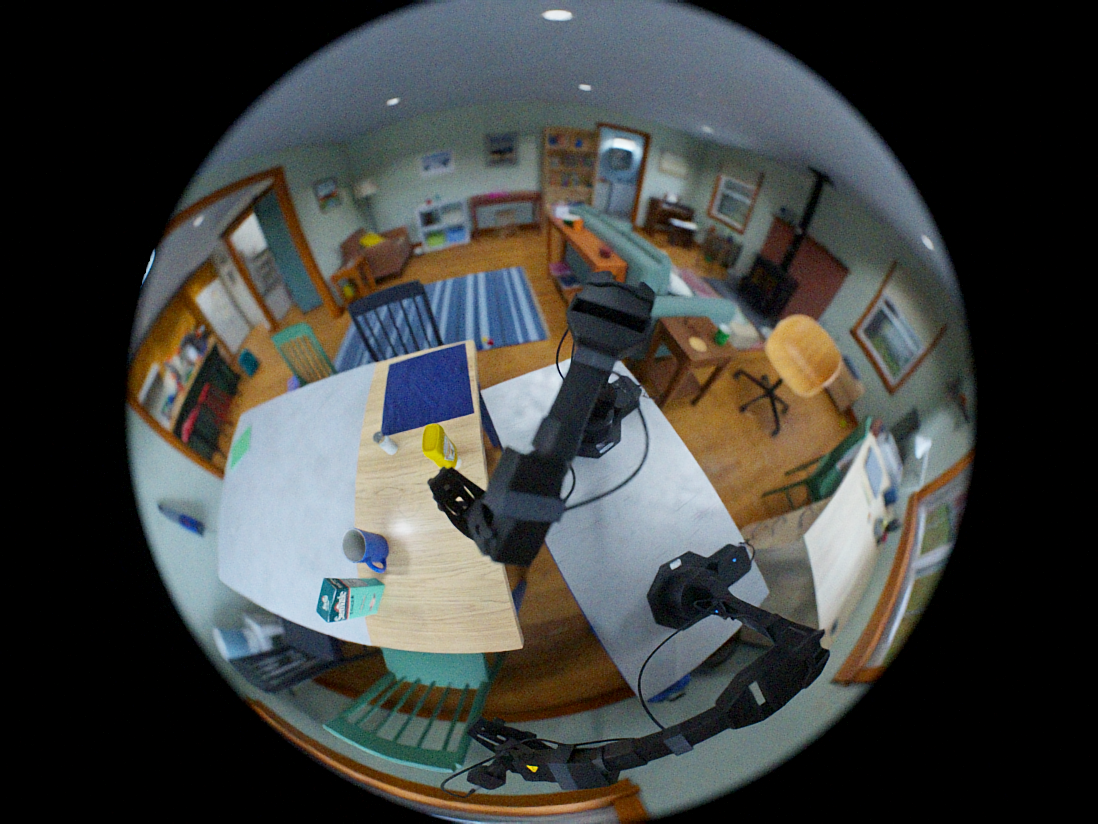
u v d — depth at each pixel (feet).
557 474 0.742
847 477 1.653
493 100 4.670
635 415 2.306
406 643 0.997
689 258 10.782
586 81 2.895
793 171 3.469
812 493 2.626
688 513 1.775
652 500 1.853
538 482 0.703
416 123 4.750
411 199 8.314
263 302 6.038
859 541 1.076
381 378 2.308
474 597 1.296
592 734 1.080
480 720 0.451
